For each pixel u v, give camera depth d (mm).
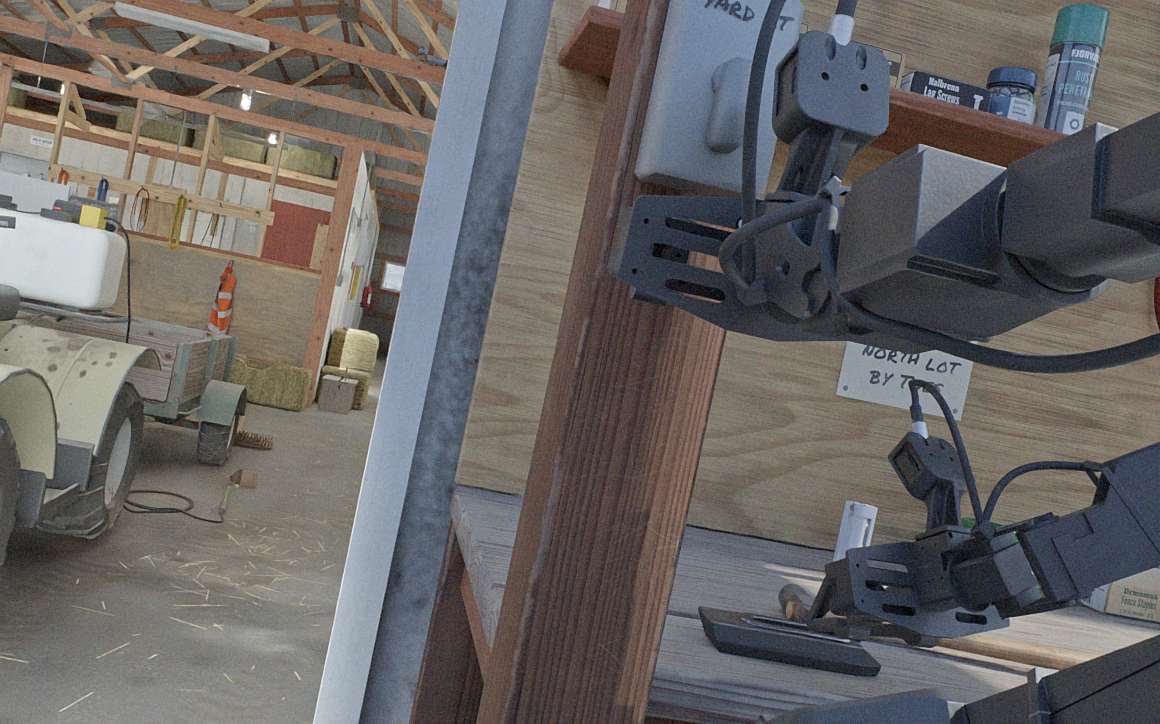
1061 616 1297
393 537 1350
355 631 1348
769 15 381
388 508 1346
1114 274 287
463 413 1375
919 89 1264
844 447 1427
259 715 2449
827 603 754
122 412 3450
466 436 1332
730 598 995
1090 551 599
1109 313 1489
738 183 561
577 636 607
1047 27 1443
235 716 2416
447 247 1339
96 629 2782
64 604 2922
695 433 612
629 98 599
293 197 13532
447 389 1370
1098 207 251
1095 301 1483
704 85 554
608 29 1131
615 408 603
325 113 20279
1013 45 1435
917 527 1455
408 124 10940
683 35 551
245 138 10652
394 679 1381
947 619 699
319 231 10883
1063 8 1330
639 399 605
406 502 1369
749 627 799
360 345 10062
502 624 666
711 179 559
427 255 1335
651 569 613
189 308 8815
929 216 288
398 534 1369
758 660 796
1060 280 286
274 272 8922
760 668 775
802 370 1409
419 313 1337
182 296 8798
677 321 606
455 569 1304
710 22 552
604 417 602
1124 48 1466
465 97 1331
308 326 9002
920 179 289
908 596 691
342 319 12080
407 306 1334
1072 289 287
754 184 399
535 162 1326
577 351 600
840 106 446
